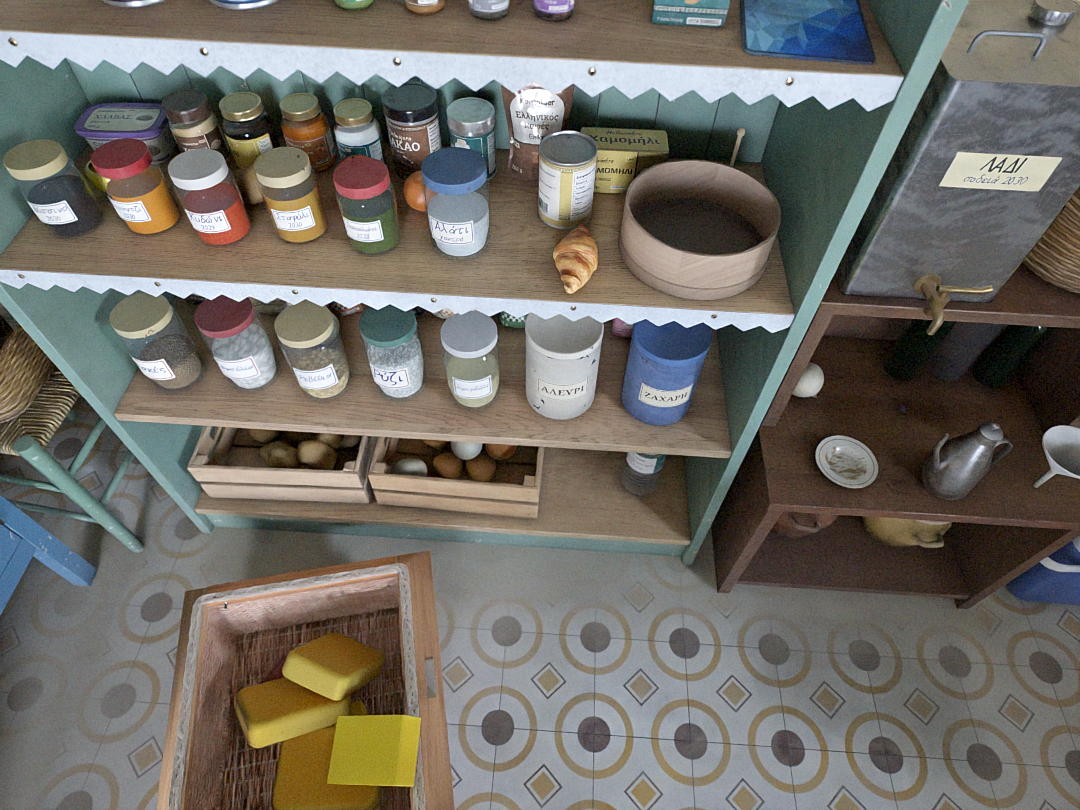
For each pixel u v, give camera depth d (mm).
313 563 1617
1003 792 1359
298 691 1315
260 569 1605
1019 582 1573
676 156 1162
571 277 948
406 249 1010
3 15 709
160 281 967
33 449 1263
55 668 1463
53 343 1100
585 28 717
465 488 1466
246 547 1637
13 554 1343
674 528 1559
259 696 1291
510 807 1326
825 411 1357
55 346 1105
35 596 1556
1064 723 1438
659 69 680
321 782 1232
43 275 972
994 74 791
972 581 1529
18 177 927
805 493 1244
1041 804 1347
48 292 1083
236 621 1450
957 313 1046
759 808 1333
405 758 1165
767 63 681
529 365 1198
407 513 1568
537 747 1390
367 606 1512
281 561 1618
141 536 1649
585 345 1130
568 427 1260
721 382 1332
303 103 1051
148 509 1692
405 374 1225
